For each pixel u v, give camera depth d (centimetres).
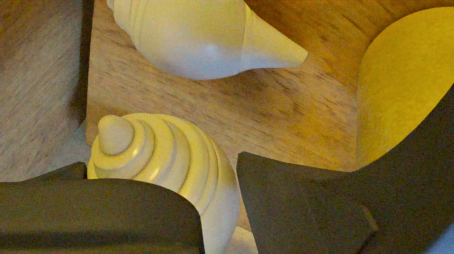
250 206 12.5
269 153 30.3
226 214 13.1
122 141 11.3
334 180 6.4
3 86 21.9
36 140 32.2
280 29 20.7
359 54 19.9
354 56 20.1
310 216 7.3
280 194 9.2
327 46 20.4
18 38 20.8
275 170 9.4
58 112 34.5
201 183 12.3
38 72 26.0
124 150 11.4
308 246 7.5
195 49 16.5
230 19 16.5
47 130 33.9
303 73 22.6
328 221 6.5
